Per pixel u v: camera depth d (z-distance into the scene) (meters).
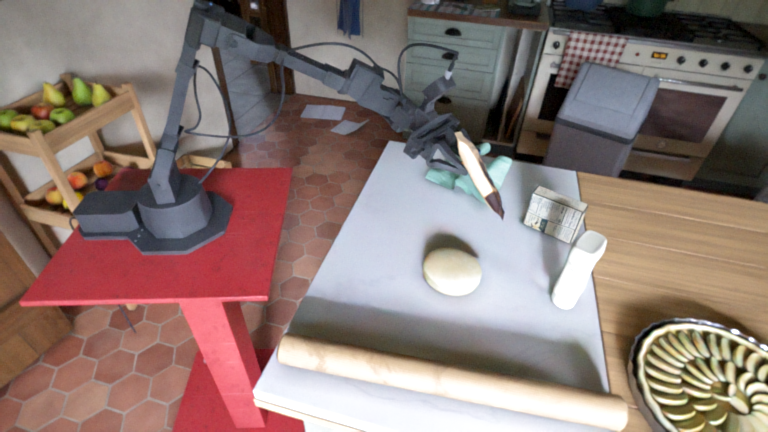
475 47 2.474
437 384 0.580
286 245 2.150
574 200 0.842
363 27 3.135
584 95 1.926
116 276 0.759
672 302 0.760
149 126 2.114
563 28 2.244
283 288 1.929
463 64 2.553
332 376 0.626
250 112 3.316
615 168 1.945
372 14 3.059
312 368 0.610
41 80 1.549
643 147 2.527
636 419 0.589
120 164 1.846
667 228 0.926
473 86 2.630
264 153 2.842
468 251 0.846
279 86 3.576
